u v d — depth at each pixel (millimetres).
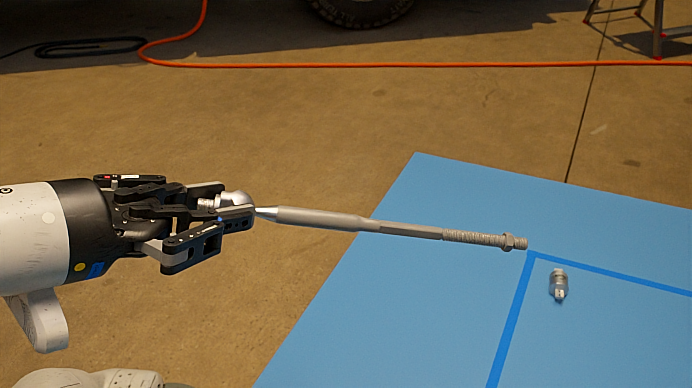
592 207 1176
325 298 988
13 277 400
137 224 458
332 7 3863
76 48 3821
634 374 857
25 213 403
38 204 411
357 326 938
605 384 844
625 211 1164
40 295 434
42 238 405
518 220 1147
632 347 896
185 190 538
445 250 1080
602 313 951
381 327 935
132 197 487
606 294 985
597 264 1044
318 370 871
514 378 854
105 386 962
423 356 889
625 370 862
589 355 885
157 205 479
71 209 422
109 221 436
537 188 1231
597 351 891
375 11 3925
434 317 950
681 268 1032
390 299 984
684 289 991
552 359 880
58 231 412
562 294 963
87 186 441
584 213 1161
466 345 904
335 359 887
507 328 929
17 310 451
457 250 1079
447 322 942
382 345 907
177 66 3574
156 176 540
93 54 3733
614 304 967
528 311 958
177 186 531
